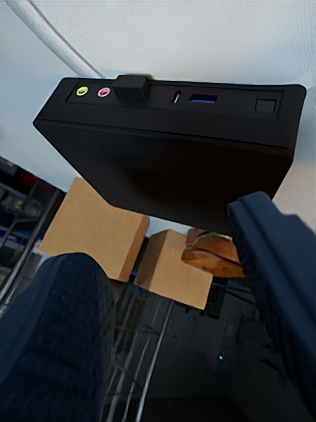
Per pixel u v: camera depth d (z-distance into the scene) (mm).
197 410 4148
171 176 123
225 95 98
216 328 4273
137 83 102
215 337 4201
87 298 77
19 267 717
